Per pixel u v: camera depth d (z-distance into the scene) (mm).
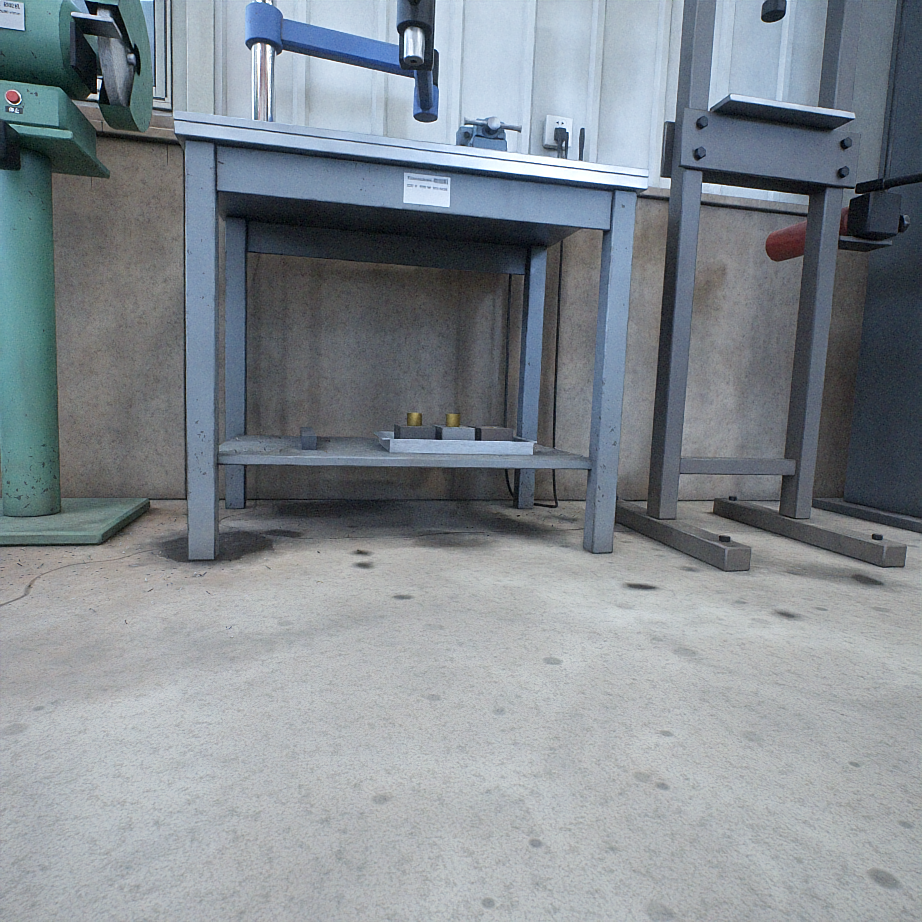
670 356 1489
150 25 1845
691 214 1457
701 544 1348
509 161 1226
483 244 1799
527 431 1859
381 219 1599
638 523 1610
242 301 1653
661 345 1525
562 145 1971
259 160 1155
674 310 1477
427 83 1549
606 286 1325
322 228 1703
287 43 1566
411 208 1222
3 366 1342
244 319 1660
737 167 1454
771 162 1470
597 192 1296
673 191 1484
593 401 1378
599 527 1372
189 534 1194
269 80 1552
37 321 1353
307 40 1576
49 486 1404
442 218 1567
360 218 1597
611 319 1323
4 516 1378
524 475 1872
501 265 1817
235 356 1665
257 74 1544
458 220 1580
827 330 1567
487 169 1219
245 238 1640
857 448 2037
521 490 1876
